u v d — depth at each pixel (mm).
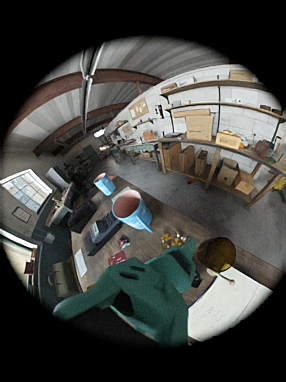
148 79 763
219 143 627
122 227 274
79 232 288
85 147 4452
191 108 818
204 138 771
